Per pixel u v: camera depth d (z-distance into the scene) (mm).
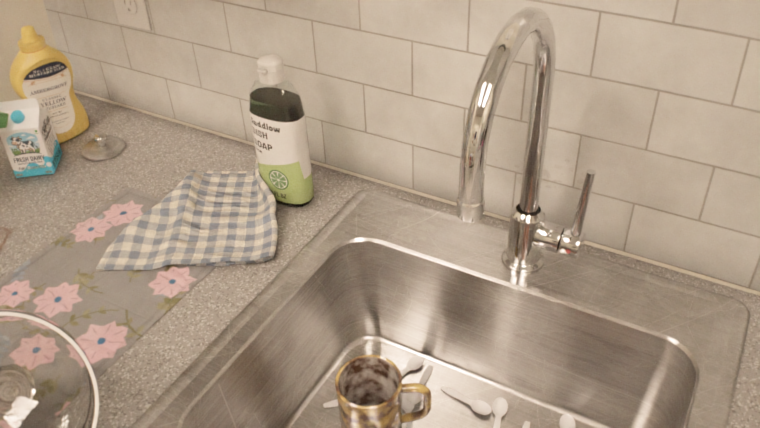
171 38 1119
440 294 951
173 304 875
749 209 810
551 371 921
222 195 1041
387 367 900
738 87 744
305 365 947
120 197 1055
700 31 732
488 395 966
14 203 1051
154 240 965
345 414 863
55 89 1135
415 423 934
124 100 1264
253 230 977
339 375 878
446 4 856
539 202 947
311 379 969
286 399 922
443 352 1002
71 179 1097
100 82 1269
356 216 1002
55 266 936
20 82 1096
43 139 1076
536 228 864
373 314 1030
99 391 773
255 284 900
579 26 792
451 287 935
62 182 1091
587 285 881
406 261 952
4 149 1172
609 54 793
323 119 1055
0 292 898
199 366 793
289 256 941
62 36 1252
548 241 862
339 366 1012
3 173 1115
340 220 995
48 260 946
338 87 1008
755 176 786
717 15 715
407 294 981
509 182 953
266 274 915
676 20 738
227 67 1094
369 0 905
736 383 759
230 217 996
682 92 776
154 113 1246
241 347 815
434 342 1001
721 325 822
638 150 838
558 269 905
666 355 821
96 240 977
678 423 780
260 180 1017
